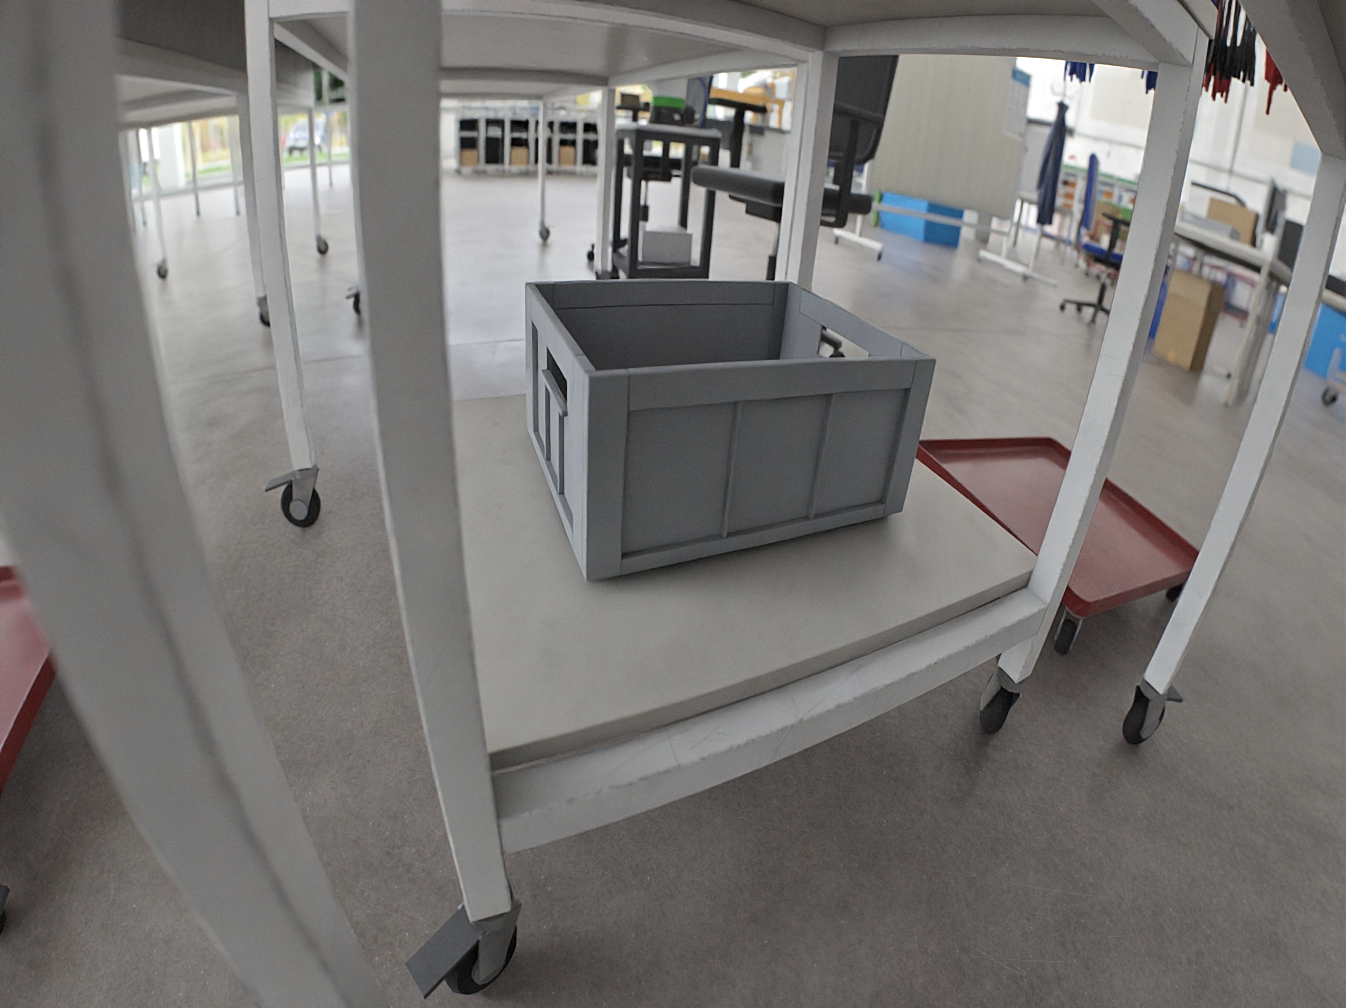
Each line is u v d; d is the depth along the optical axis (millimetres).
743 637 493
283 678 672
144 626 104
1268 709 716
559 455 584
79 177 75
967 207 4654
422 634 279
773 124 13698
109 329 89
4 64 55
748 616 516
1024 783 639
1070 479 550
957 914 510
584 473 479
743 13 764
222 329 1813
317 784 565
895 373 572
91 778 487
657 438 498
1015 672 636
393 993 416
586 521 493
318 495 932
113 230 89
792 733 450
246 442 1159
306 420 871
